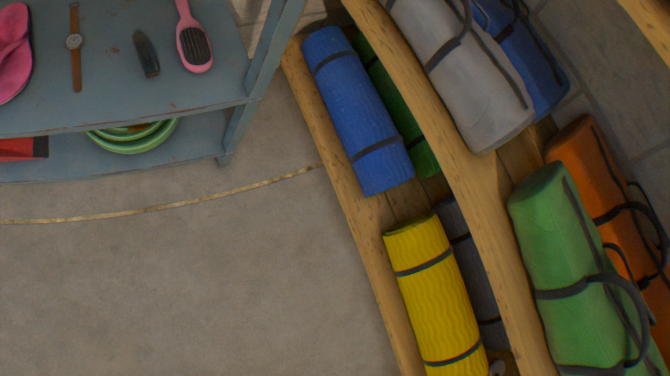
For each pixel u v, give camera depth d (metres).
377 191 0.635
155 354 0.507
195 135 0.832
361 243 0.626
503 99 0.351
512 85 0.360
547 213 0.220
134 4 0.706
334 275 0.664
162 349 0.520
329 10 1.106
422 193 0.704
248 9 0.984
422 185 0.725
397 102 0.813
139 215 0.794
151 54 0.590
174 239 0.751
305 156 0.941
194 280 0.669
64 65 0.581
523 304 0.183
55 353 0.468
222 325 0.576
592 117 0.317
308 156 0.940
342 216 0.793
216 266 0.700
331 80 0.856
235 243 0.748
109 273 0.665
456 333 0.307
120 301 0.611
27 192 0.800
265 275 0.679
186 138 0.825
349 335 0.521
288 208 0.821
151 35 0.647
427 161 0.681
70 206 0.790
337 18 1.157
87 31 0.644
